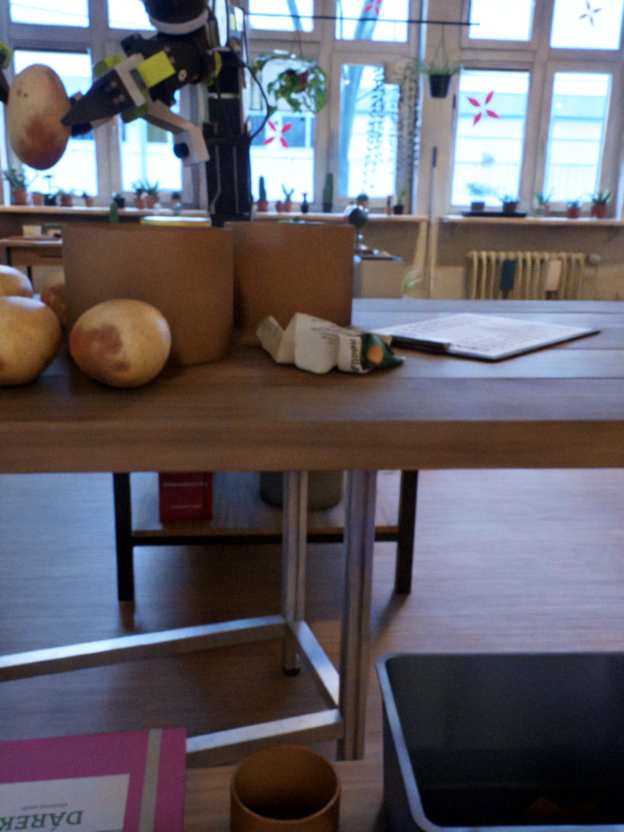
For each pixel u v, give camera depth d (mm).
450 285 5358
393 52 5070
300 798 1049
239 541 2064
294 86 4411
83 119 765
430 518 2661
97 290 592
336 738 1406
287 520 1665
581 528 2612
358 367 589
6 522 2548
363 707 1405
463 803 1074
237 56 1007
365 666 1384
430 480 3023
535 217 5105
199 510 2082
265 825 911
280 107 5110
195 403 500
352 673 1379
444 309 965
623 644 1931
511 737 1093
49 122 756
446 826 1034
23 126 757
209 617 2002
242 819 930
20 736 1555
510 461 486
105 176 5102
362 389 548
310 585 2180
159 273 587
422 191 5177
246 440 466
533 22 5083
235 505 2199
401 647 1890
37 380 550
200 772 1125
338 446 473
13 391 518
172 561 2303
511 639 1938
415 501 2076
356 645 1368
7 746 1001
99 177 5100
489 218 5016
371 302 1015
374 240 5231
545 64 5174
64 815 892
